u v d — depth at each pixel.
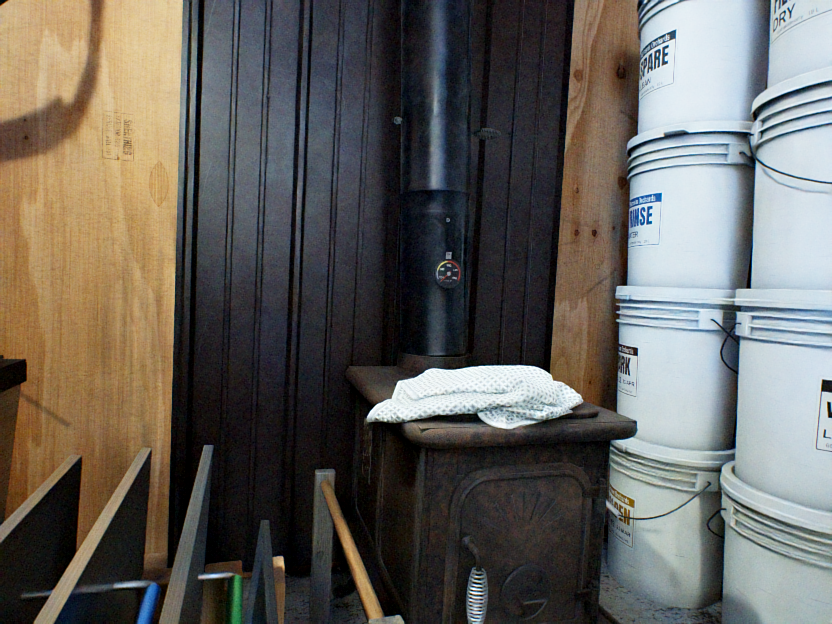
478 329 1.325
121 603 0.538
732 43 1.127
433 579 0.749
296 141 1.170
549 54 1.353
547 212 1.383
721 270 1.161
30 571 0.492
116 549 0.500
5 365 0.704
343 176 1.215
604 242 1.579
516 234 1.360
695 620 1.162
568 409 0.778
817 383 0.869
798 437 0.891
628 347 1.275
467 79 1.076
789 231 0.912
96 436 1.201
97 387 1.195
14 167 1.119
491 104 1.294
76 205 1.158
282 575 0.619
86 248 1.169
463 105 1.072
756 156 1.014
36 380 1.158
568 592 0.808
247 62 1.136
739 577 0.981
